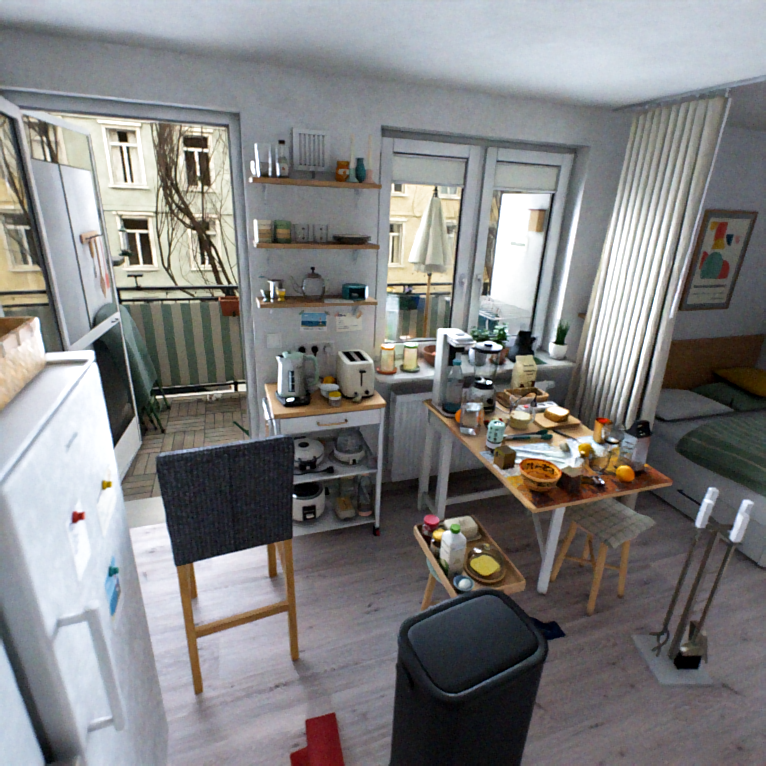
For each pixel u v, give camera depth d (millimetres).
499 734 1280
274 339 2462
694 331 3502
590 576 2411
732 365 3698
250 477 1491
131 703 1128
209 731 1637
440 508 2583
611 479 1919
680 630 1894
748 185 3164
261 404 2579
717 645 2052
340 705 1740
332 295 2472
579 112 2577
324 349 2567
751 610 2244
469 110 2378
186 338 4174
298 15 1478
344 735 1642
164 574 2307
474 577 1745
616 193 2843
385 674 1862
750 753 1641
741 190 3160
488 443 2042
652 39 1550
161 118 2055
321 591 2246
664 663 1935
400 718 1346
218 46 1813
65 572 790
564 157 2752
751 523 2538
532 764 1580
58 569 762
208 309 4147
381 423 2363
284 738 1625
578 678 1879
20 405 808
